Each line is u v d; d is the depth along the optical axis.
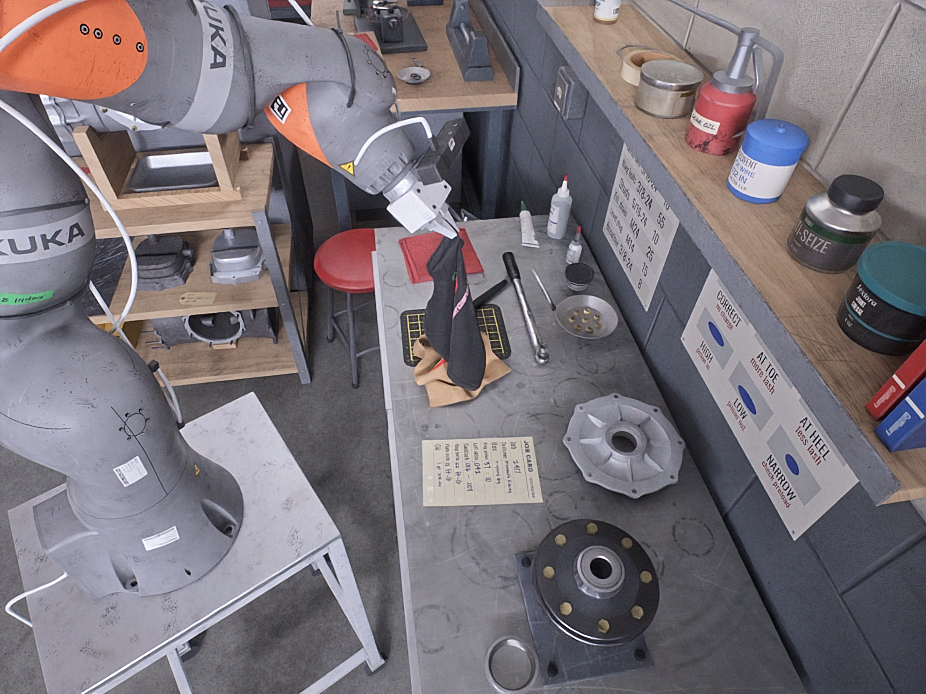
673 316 1.160
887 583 0.696
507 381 1.223
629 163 1.278
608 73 0.952
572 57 1.003
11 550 1.832
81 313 0.698
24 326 0.623
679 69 0.841
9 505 1.937
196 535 0.871
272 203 2.226
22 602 1.725
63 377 0.618
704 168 0.754
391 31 2.276
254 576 0.903
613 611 0.772
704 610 0.913
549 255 1.509
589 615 0.768
